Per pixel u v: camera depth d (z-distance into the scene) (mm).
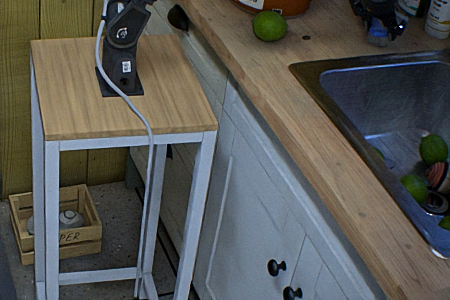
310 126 1301
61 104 1409
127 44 1387
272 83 1399
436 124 1575
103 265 2261
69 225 2287
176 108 1415
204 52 1727
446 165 1407
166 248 2325
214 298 1887
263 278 1593
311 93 1375
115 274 2058
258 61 1456
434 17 1563
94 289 2188
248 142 1554
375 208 1146
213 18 1579
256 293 1638
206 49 1713
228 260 1771
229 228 1739
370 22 1543
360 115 1534
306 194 1360
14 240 2323
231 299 1785
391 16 1440
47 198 1436
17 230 2221
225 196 1732
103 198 2485
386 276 1054
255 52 1481
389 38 1517
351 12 1646
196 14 1611
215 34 1531
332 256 1281
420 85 1535
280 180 1438
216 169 1744
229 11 1607
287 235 1440
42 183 1807
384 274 1059
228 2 1639
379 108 1539
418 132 1598
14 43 2105
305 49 1503
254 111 1522
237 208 1678
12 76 2173
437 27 1569
